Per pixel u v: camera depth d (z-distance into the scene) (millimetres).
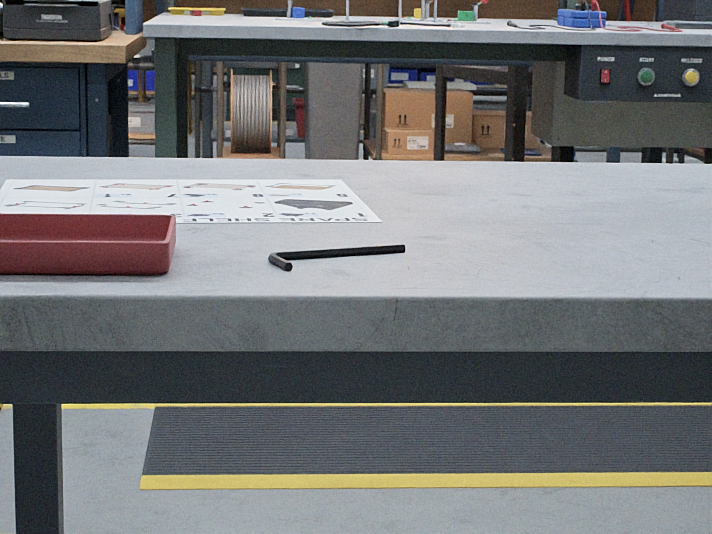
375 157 6479
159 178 1240
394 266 887
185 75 4247
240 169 1307
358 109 6520
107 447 3196
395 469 3064
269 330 803
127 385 850
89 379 847
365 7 5007
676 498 2955
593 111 4108
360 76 6489
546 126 4186
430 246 955
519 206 1129
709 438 3316
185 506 2854
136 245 839
